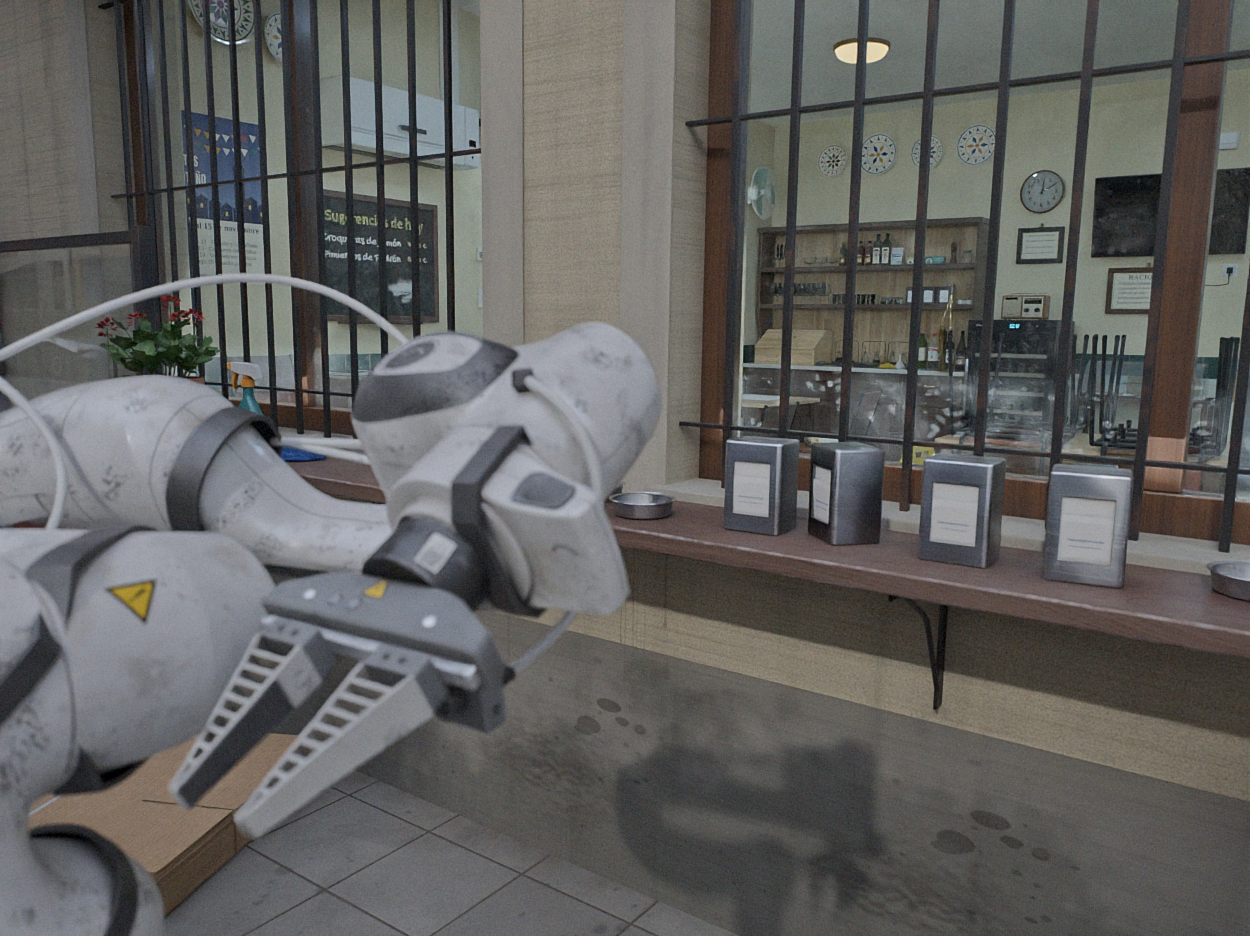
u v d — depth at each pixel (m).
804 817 1.821
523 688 2.216
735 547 1.482
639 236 1.882
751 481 1.563
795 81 1.702
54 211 3.259
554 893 2.075
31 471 0.647
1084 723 1.509
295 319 2.614
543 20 1.966
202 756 0.394
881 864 1.738
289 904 2.023
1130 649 1.458
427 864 2.178
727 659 1.884
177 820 2.144
